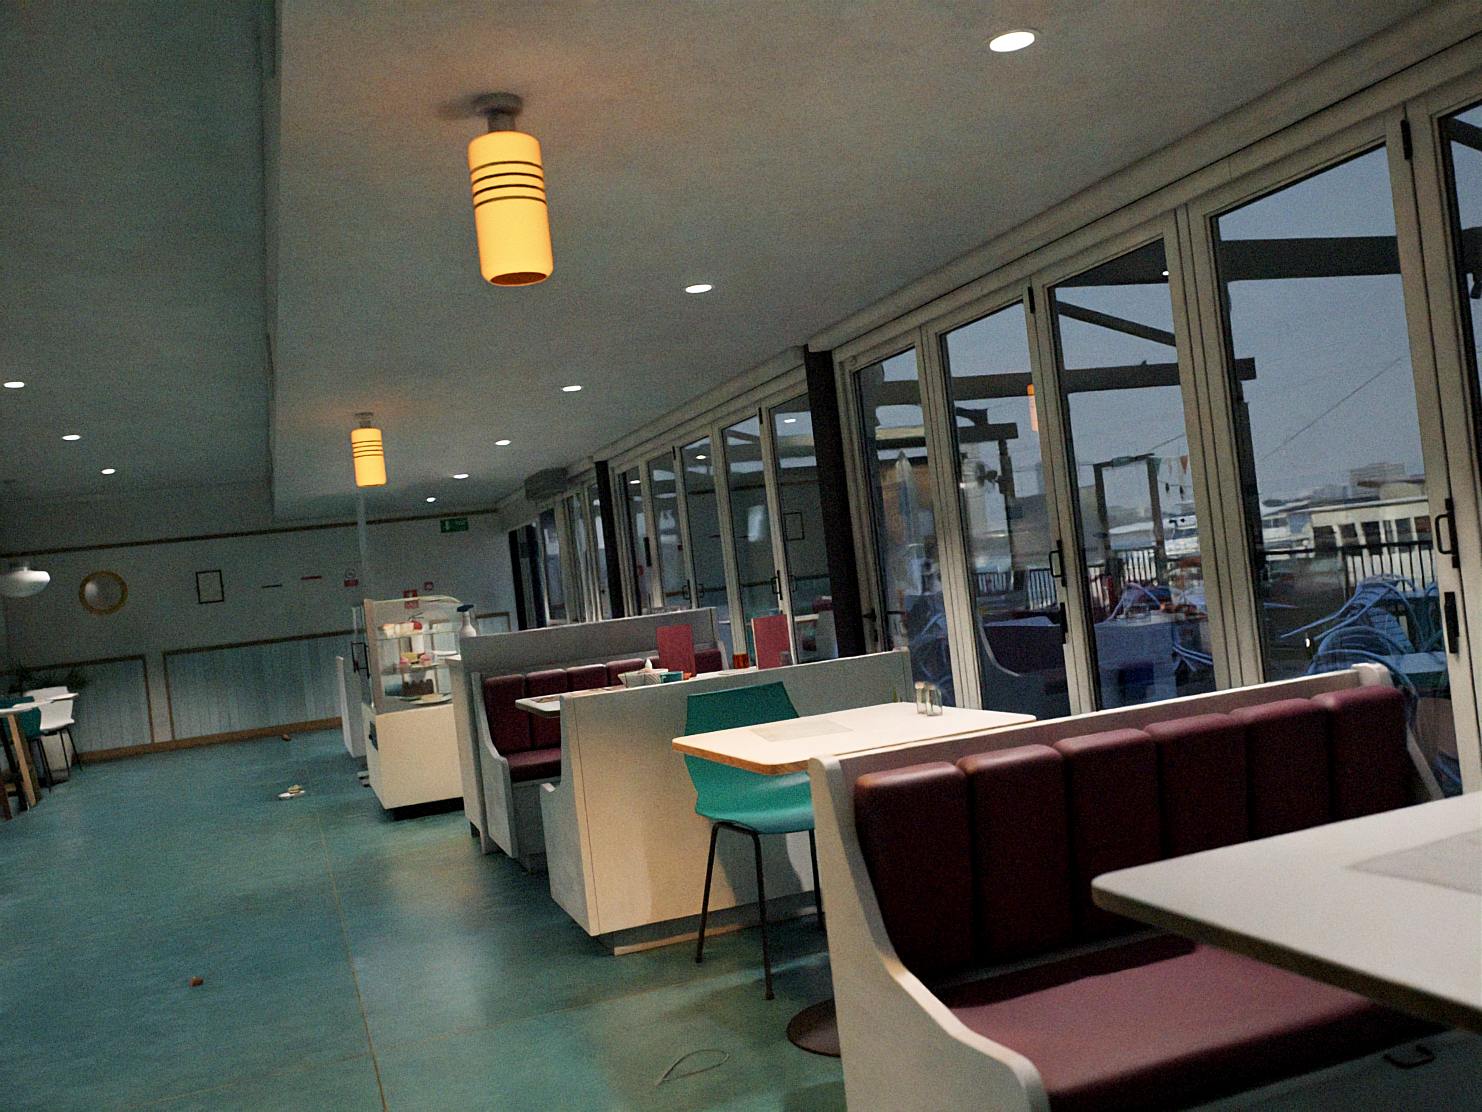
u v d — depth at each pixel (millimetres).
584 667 6079
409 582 14408
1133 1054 1765
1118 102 3380
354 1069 3406
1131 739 2278
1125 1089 1710
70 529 13311
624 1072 3170
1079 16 2787
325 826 7434
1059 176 4015
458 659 6185
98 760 13288
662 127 3178
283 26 2409
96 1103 3372
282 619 13950
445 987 4043
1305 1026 1818
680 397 7976
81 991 4483
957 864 2161
